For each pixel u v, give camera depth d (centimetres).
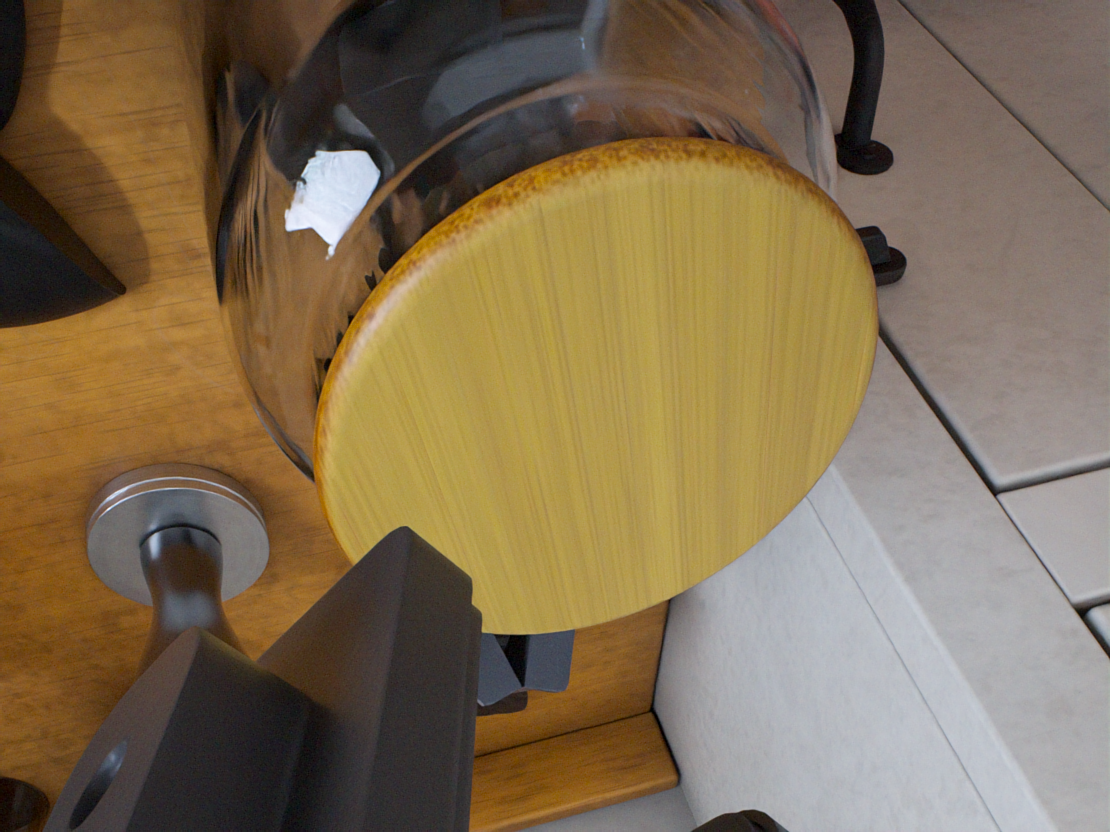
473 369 12.1
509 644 38.8
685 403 13.6
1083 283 30.7
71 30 20.0
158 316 25.7
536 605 16.6
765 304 12.5
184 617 28.5
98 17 19.9
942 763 24.9
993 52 38.1
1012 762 22.0
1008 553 25.1
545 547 15.4
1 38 19.0
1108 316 29.9
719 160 10.7
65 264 22.4
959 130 35.3
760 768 38.5
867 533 25.7
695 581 17.4
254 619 37.1
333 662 5.5
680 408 13.6
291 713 5.3
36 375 26.2
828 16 39.8
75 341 25.7
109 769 5.3
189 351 26.8
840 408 14.6
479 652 5.8
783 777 36.2
